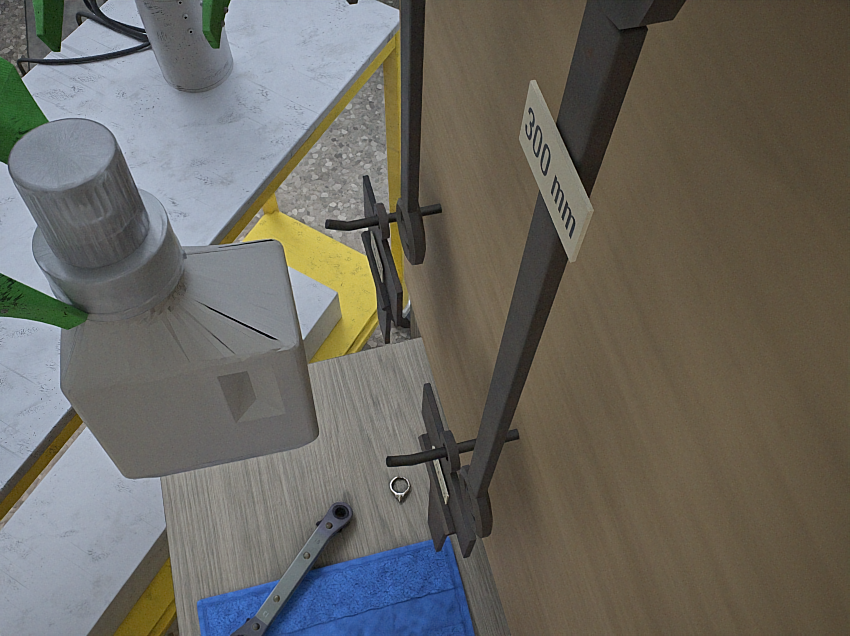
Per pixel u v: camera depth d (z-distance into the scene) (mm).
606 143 132
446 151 431
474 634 726
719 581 215
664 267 204
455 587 744
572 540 359
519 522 471
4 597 1284
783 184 147
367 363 854
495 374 236
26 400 816
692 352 199
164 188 941
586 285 264
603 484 295
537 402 363
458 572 751
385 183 2069
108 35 1056
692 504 221
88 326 378
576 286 274
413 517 778
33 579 1297
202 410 431
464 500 355
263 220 1747
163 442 449
